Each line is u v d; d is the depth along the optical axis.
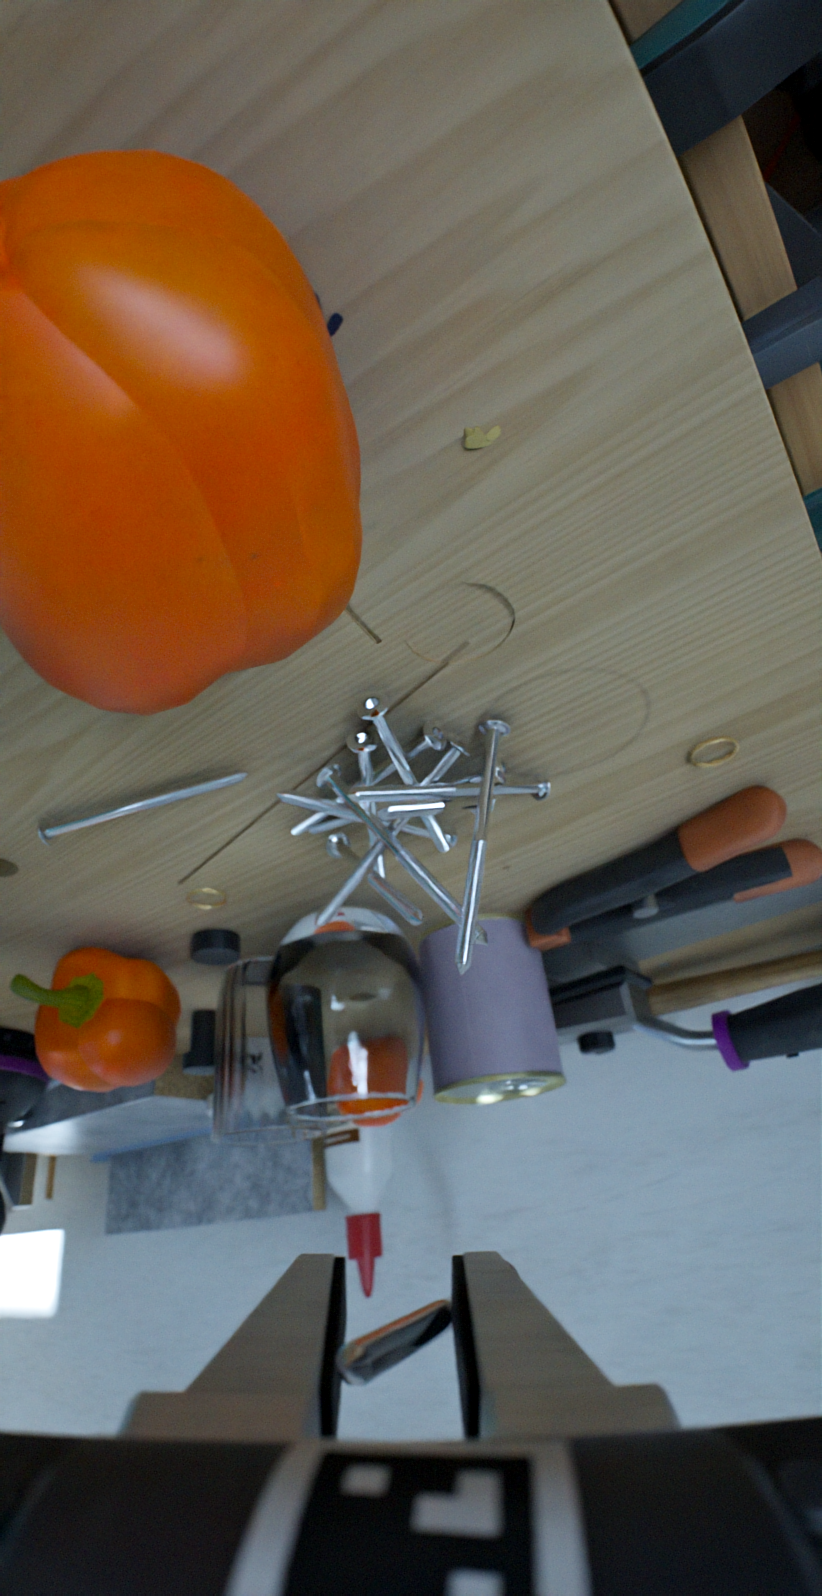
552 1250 0.587
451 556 0.199
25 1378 0.908
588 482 0.183
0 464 0.090
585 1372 0.093
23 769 0.261
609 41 0.108
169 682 0.125
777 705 0.273
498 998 0.391
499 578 0.208
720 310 0.148
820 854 0.363
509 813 0.323
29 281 0.082
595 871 0.374
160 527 0.099
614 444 0.174
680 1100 0.575
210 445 0.094
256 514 0.104
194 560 0.106
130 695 0.125
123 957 0.403
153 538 0.099
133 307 0.084
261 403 0.093
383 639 0.224
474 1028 0.384
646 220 0.132
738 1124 0.543
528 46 0.108
